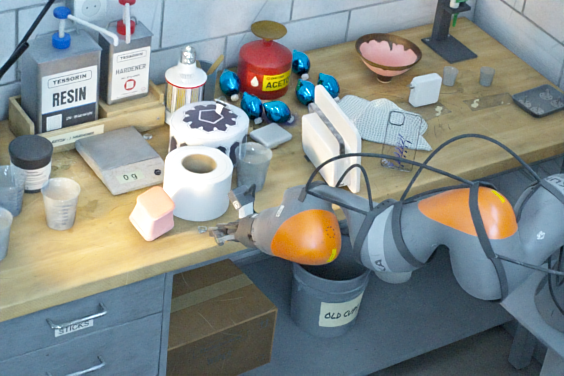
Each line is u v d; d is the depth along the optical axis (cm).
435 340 395.7
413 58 370.3
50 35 324.3
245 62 354.3
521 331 410.9
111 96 333.1
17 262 294.3
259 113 347.3
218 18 358.5
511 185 415.6
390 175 336.7
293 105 357.7
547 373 315.5
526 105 370.1
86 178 321.8
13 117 330.0
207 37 360.1
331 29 383.1
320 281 377.8
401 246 265.7
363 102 362.1
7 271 291.5
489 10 404.6
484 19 407.7
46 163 311.8
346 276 400.7
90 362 308.8
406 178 336.4
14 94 336.0
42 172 312.2
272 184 328.1
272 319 370.3
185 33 355.2
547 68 388.9
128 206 314.9
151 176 322.3
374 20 390.4
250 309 367.3
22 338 292.9
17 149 311.0
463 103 368.2
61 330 298.0
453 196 261.0
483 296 263.1
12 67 331.1
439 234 262.0
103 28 329.5
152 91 341.4
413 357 418.7
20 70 333.0
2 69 300.8
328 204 282.2
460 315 406.0
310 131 331.1
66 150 330.2
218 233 296.2
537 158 355.9
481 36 400.1
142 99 338.8
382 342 392.5
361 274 394.7
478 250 257.8
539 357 423.0
